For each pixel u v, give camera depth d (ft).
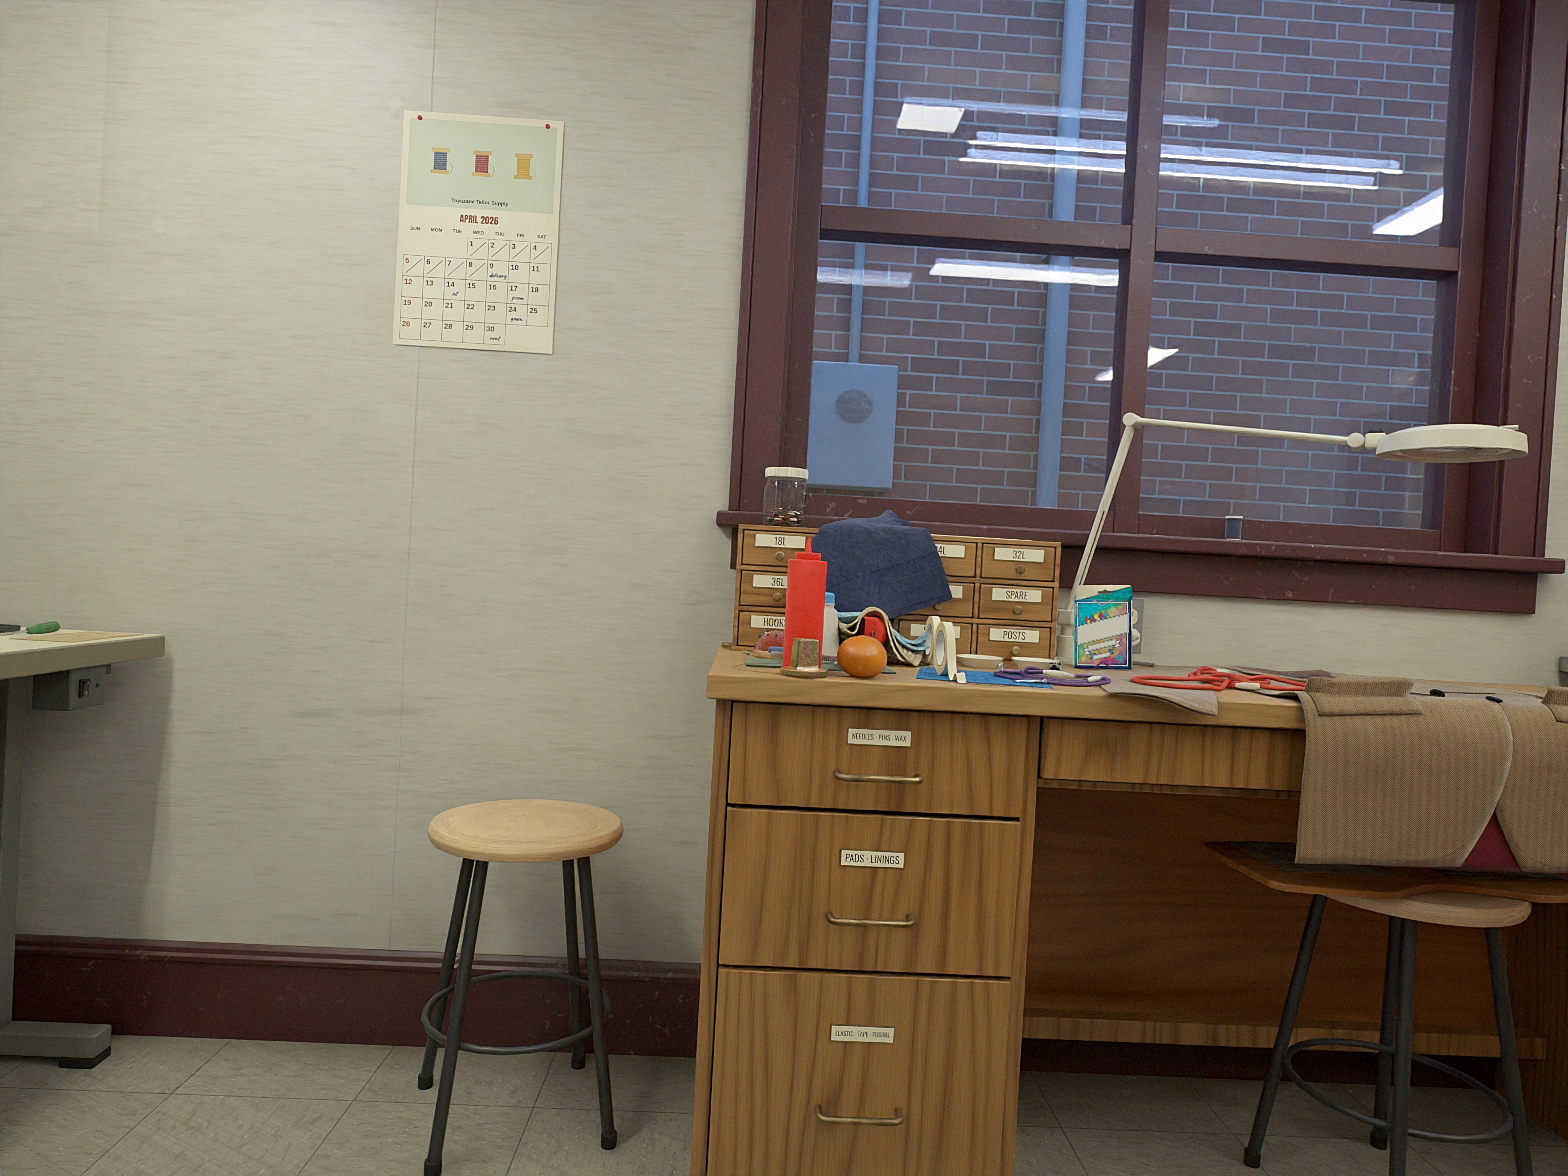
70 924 6.250
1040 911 6.330
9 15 6.147
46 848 6.238
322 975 6.253
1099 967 6.348
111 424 6.207
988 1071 4.531
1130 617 5.649
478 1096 5.739
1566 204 6.414
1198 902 6.361
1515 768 4.399
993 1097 4.533
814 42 6.533
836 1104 4.511
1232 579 6.400
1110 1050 6.419
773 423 6.294
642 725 6.342
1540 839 4.416
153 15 6.174
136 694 6.239
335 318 6.240
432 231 6.241
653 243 6.294
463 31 6.235
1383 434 5.207
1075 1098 6.092
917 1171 4.528
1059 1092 6.154
